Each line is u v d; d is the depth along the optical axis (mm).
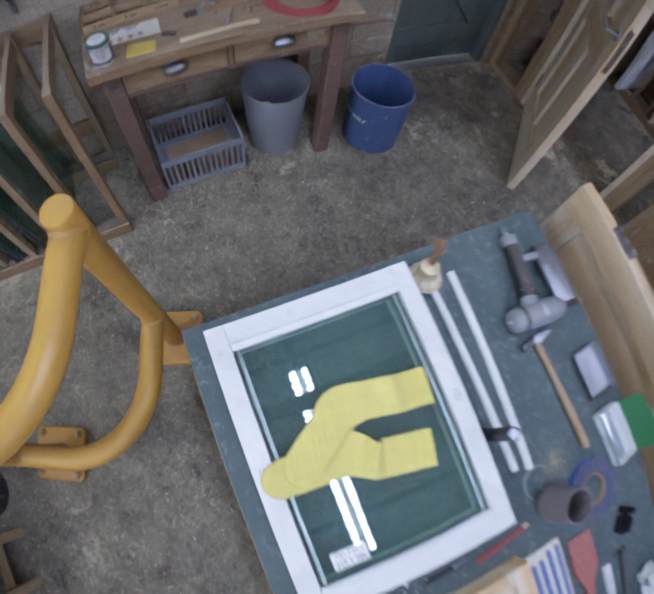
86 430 1579
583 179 2060
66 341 688
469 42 2290
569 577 654
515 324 821
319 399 764
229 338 800
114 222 1833
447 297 890
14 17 1177
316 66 2022
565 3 1576
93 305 1778
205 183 1998
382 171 2030
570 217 1076
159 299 1790
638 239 1799
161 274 1830
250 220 1925
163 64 1276
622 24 1006
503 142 2128
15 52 1233
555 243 1175
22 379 638
